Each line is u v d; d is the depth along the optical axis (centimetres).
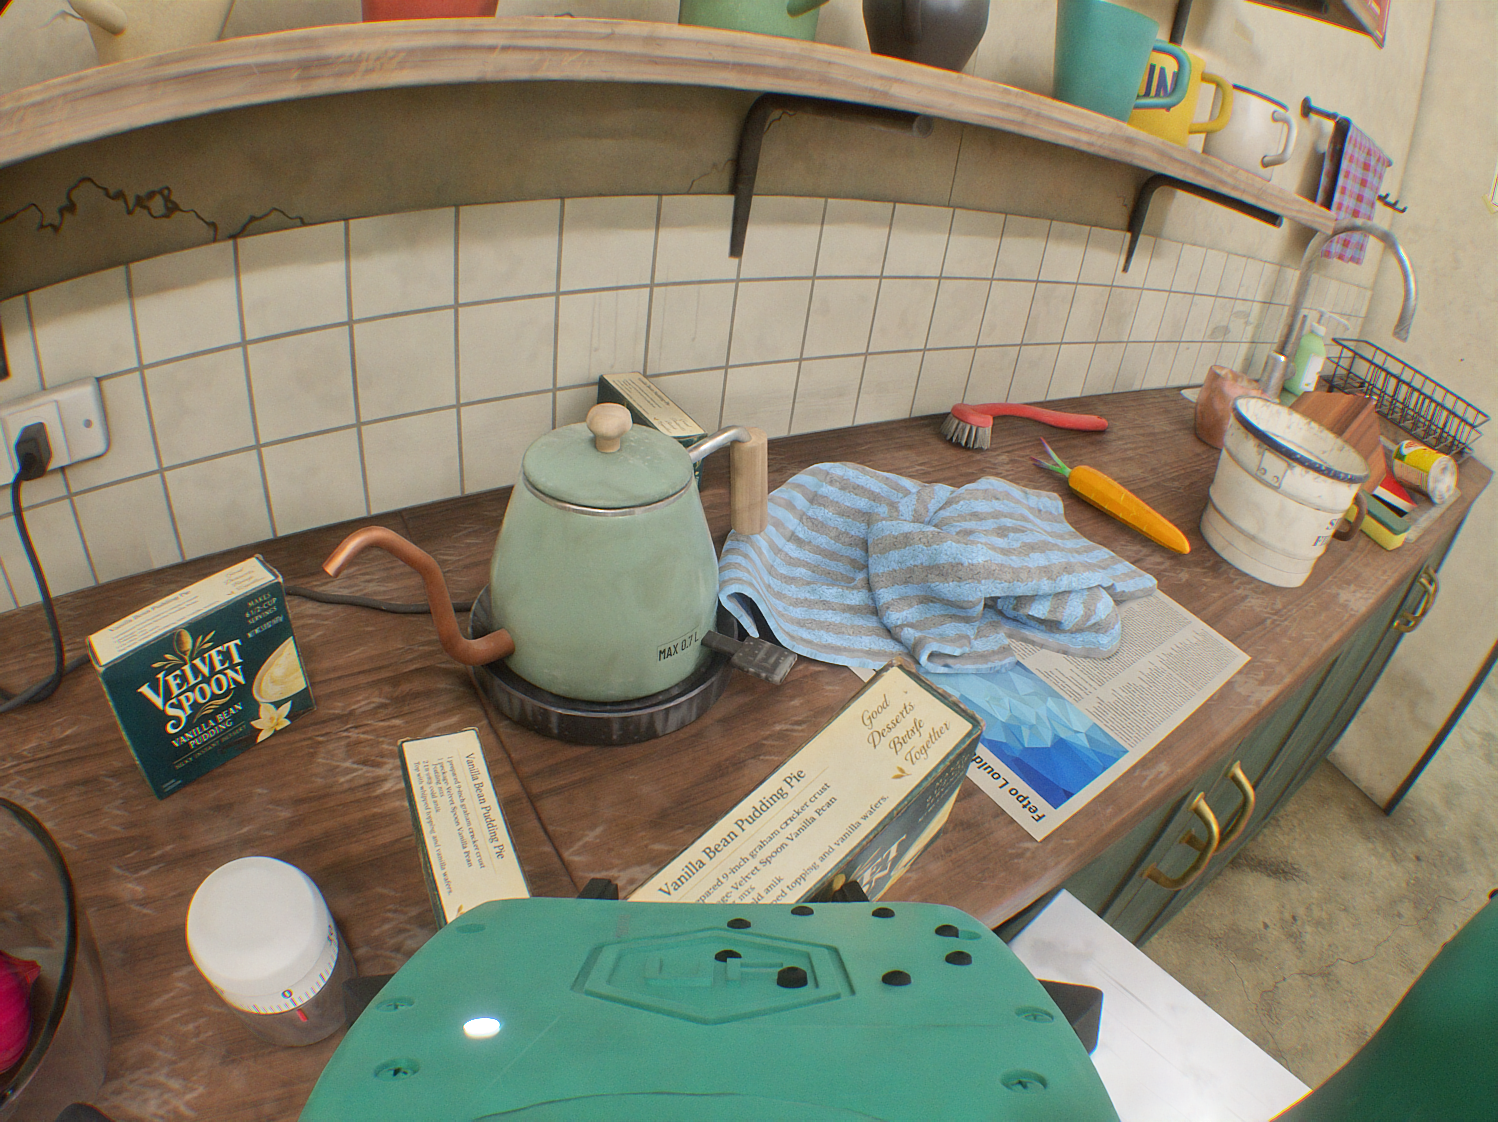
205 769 35.7
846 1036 8.5
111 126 19.0
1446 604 145.4
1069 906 46.3
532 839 37.2
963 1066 7.8
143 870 30.3
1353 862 152.3
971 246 73.9
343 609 48.2
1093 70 48.4
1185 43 73.1
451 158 46.2
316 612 47.6
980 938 12.6
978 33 41.5
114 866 29.9
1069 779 44.7
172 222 37.6
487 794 28.3
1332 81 93.4
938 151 66.3
